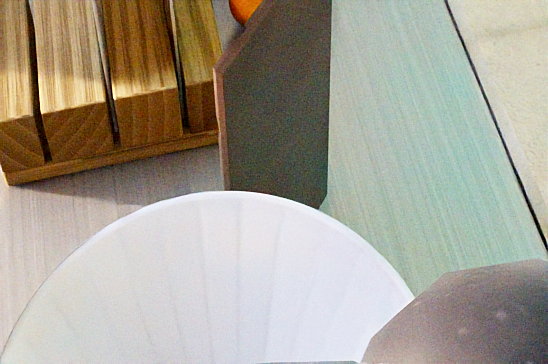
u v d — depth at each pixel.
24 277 0.405
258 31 0.308
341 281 0.276
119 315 0.280
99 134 0.422
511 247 0.409
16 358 0.255
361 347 0.274
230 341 0.294
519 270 0.057
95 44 0.429
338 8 0.489
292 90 0.350
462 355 0.053
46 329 0.264
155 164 0.437
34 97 0.422
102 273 0.275
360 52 0.472
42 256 0.411
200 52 0.425
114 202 0.425
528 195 0.428
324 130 0.395
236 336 0.293
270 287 0.287
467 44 0.479
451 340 0.054
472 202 0.422
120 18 0.438
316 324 0.283
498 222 0.416
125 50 0.427
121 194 0.428
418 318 0.057
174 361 0.292
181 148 0.439
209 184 0.430
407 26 0.482
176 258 0.284
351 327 0.275
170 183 0.431
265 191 0.359
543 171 0.431
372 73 0.465
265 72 0.323
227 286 0.288
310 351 0.286
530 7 0.487
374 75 0.464
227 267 0.286
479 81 0.468
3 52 0.427
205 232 0.283
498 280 0.056
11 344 0.256
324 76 0.375
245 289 0.288
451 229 0.414
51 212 0.423
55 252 0.412
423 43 0.475
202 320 0.291
